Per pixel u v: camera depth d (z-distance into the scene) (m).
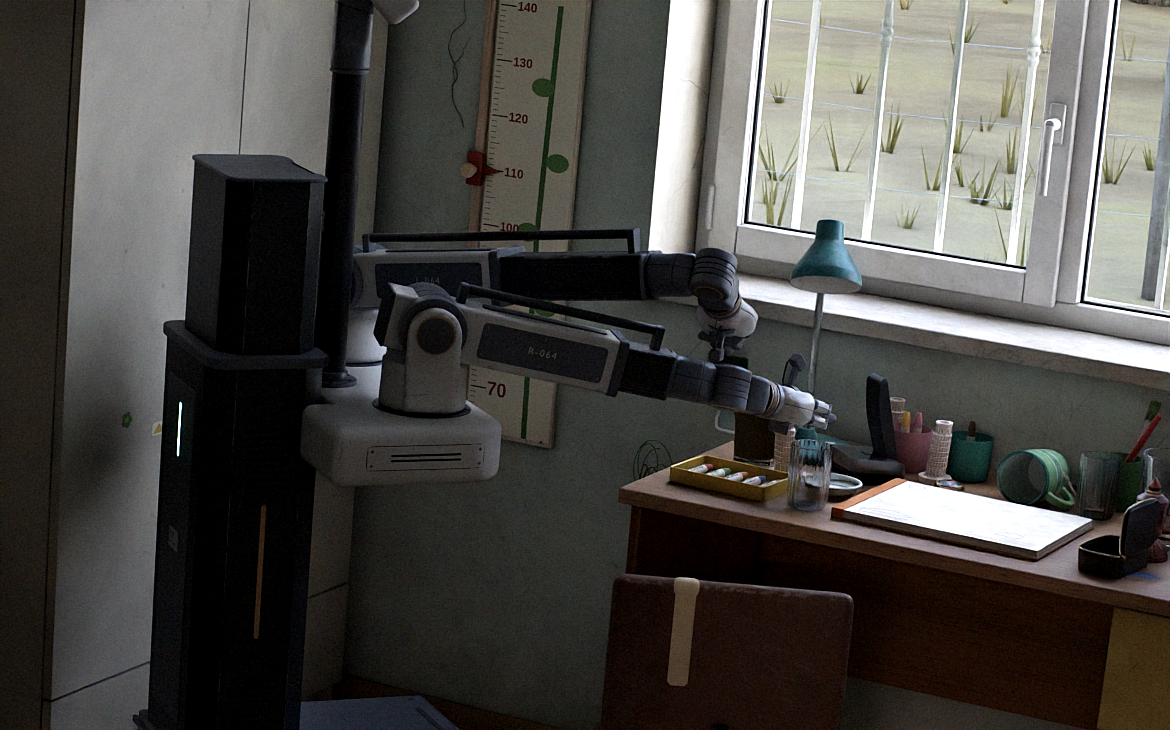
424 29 5.335
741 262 5.325
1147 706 4.300
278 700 4.534
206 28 4.817
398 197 5.412
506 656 5.450
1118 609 4.300
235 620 4.474
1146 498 4.434
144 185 4.738
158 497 4.628
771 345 5.113
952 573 4.952
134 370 4.802
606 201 5.218
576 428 5.312
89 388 4.697
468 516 5.443
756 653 4.045
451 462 4.380
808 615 4.031
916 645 5.002
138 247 4.752
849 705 5.144
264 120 5.020
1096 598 4.290
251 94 4.971
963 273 5.110
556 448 5.337
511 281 4.576
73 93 4.545
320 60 5.147
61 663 4.753
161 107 4.742
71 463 4.687
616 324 4.507
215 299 4.422
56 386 4.643
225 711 4.501
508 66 5.251
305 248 4.412
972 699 4.968
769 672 4.050
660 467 5.246
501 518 5.411
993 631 4.933
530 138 5.252
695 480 4.658
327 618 5.500
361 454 4.319
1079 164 5.008
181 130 4.804
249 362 4.388
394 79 5.379
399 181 5.406
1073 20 4.952
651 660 4.054
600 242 5.235
